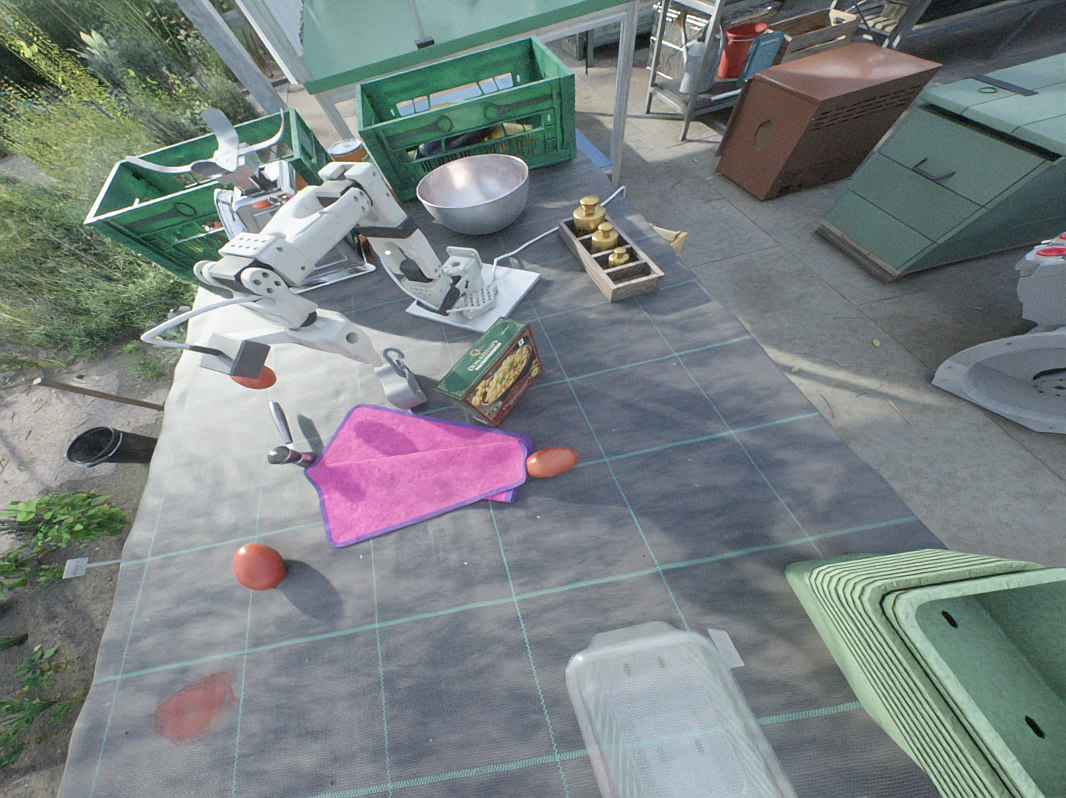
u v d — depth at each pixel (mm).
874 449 1018
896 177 1104
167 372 1690
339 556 372
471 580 340
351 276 605
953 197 995
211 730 313
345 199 265
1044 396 923
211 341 272
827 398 1113
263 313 275
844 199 1278
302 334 298
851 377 1135
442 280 411
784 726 257
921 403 1060
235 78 3834
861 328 1215
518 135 612
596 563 330
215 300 643
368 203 286
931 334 1163
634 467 368
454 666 308
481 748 278
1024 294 808
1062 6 2016
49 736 977
